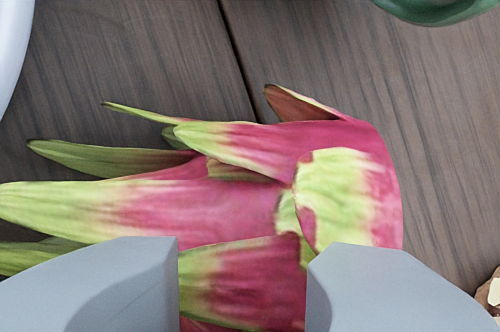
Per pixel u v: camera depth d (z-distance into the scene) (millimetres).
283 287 173
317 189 164
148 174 207
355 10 278
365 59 278
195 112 255
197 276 167
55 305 105
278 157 185
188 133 183
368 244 168
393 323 101
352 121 209
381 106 280
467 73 293
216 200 185
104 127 245
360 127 204
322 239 161
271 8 267
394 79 282
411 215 282
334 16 275
